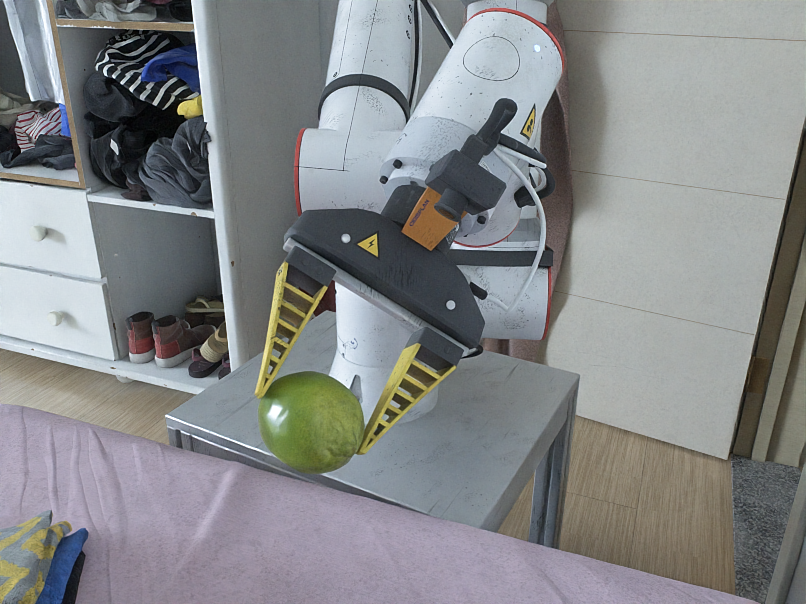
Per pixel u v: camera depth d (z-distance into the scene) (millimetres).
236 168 1634
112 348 1940
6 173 1842
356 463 826
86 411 1876
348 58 639
